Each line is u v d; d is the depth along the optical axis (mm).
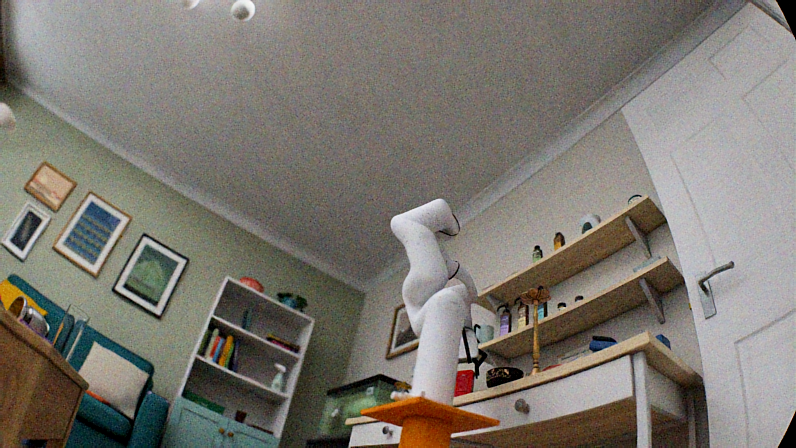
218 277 2867
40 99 2456
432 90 2046
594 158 1809
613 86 1753
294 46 1977
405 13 1741
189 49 2059
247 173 2797
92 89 2379
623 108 1539
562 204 1888
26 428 378
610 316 1299
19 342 402
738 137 914
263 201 3000
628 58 1609
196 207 3023
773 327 607
